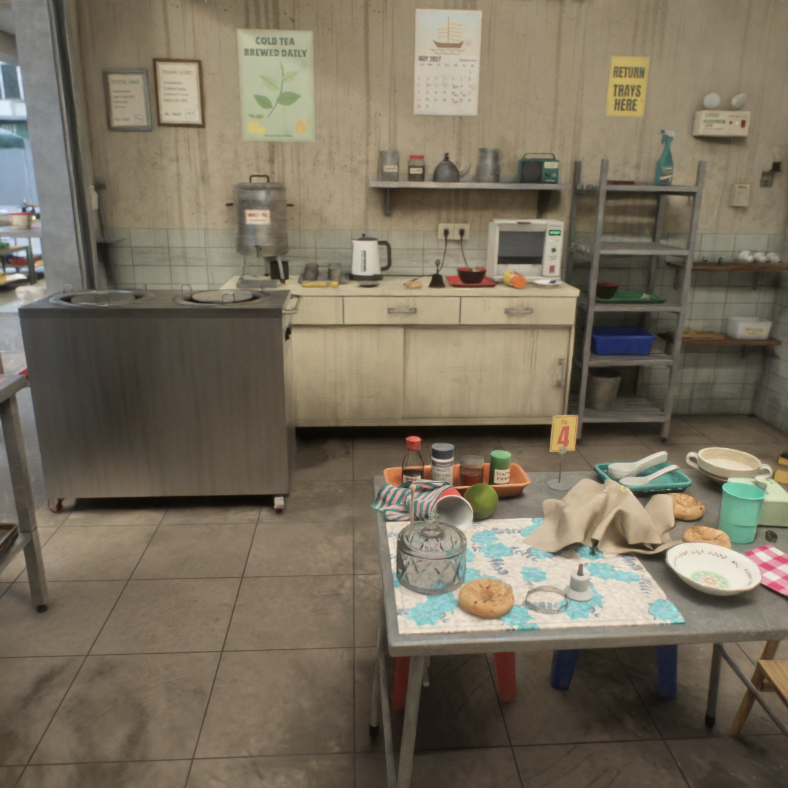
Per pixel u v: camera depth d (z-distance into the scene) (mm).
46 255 3320
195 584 2388
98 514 2867
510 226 3532
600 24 3499
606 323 3985
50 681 1921
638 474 1590
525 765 1669
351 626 2177
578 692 1910
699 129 3612
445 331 3481
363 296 3366
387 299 3373
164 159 3560
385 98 3540
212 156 3571
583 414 3722
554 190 3736
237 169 3598
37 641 2085
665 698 1891
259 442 2803
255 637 2119
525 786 1611
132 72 3416
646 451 3617
